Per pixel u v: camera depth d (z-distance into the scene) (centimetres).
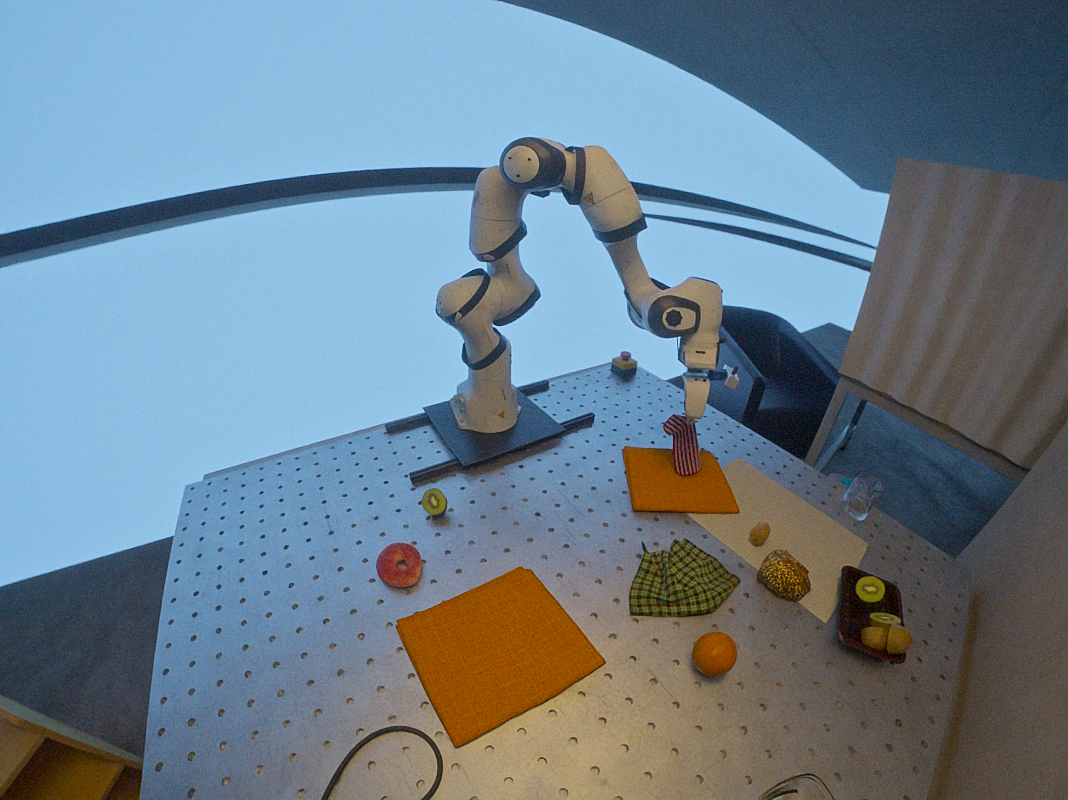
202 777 27.7
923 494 177.8
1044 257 55.1
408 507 77.6
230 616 49.0
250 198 141.1
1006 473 73.9
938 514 161.2
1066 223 48.7
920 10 65.0
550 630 54.0
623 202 62.3
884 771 29.1
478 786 33.8
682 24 121.9
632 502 80.6
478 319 82.3
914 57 89.4
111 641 87.8
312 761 33.3
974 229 68.4
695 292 70.5
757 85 174.8
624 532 74.0
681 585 60.0
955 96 102.5
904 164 79.6
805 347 207.5
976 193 64.9
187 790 25.9
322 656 46.9
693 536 72.5
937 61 85.4
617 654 51.2
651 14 117.8
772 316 237.4
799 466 91.7
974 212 66.9
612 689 46.2
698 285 70.3
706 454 94.5
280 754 33.0
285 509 72.9
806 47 113.1
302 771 31.9
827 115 189.0
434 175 187.1
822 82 142.5
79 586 101.3
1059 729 18.2
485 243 74.8
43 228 89.2
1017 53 61.6
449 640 51.5
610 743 39.1
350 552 65.7
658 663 49.4
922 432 243.7
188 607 48.2
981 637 41.4
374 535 70.1
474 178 199.9
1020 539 46.7
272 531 67.1
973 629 45.4
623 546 70.8
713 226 731.7
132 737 65.1
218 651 43.2
